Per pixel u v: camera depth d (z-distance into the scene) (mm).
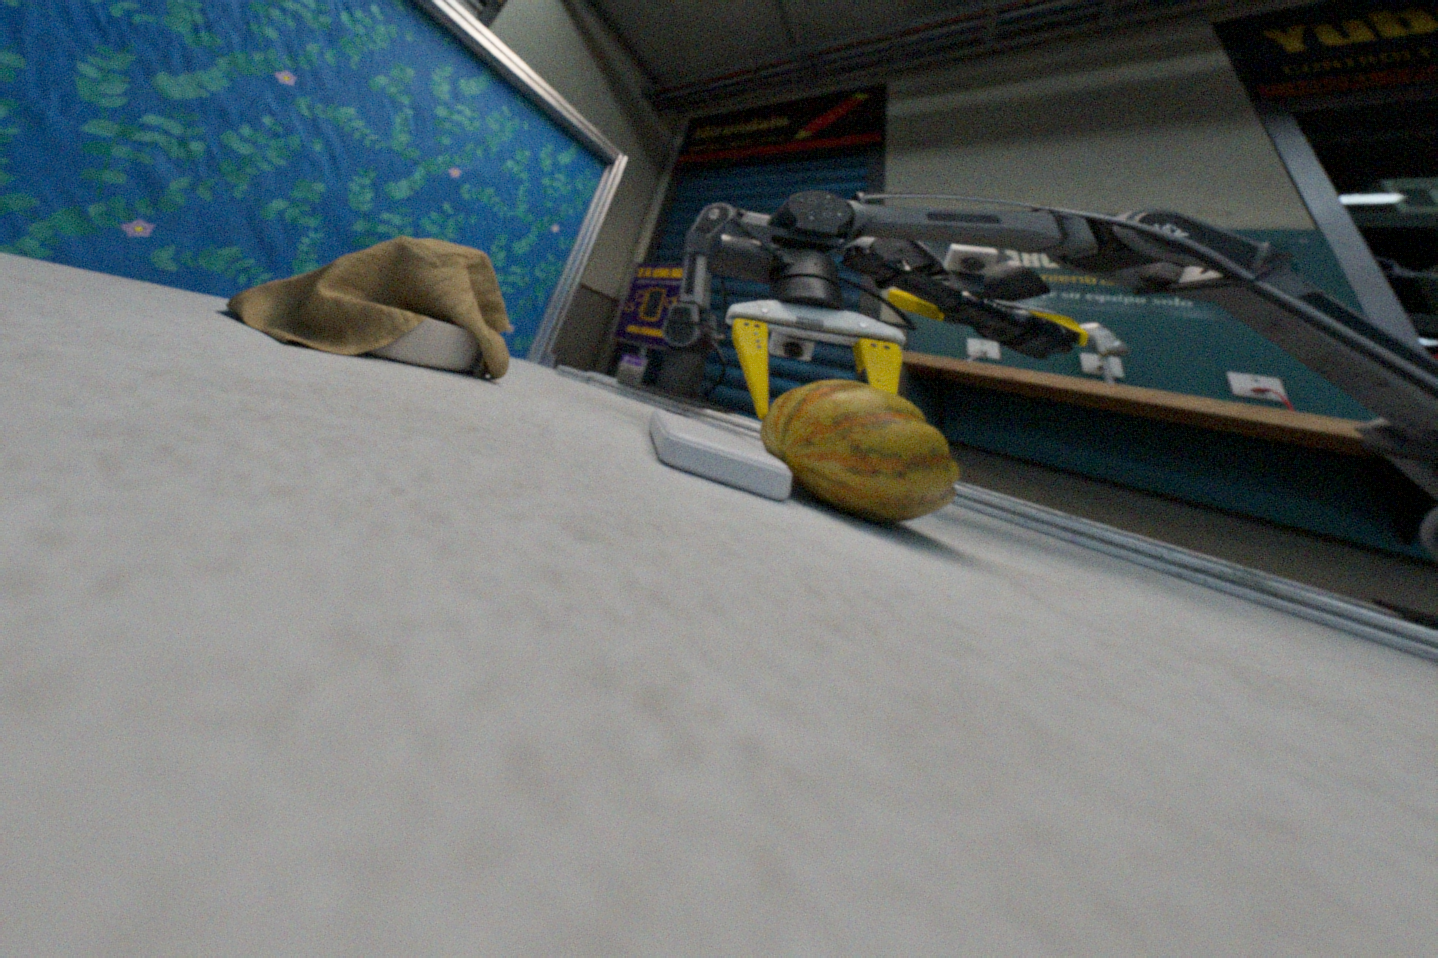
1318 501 772
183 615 59
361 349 340
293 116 597
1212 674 138
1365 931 58
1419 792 98
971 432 1071
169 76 501
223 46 540
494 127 869
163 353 195
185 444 110
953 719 80
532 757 52
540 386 476
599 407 425
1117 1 1257
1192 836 67
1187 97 1244
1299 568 765
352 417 172
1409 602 699
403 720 52
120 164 469
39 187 426
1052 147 1364
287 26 595
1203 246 336
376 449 143
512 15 1558
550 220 987
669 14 1898
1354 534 738
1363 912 61
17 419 100
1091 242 383
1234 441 855
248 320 356
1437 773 110
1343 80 1088
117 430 108
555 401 383
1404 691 175
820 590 123
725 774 56
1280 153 1074
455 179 795
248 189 556
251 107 561
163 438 110
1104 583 229
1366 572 731
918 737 73
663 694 67
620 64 2091
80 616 55
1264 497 803
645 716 62
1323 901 61
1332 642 231
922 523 263
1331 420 682
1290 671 162
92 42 456
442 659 63
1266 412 718
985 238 414
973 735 77
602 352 1885
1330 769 98
